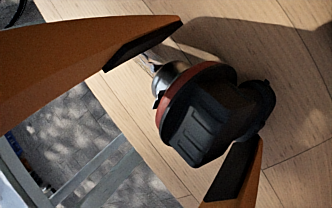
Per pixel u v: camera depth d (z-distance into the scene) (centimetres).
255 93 7.3
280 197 9.9
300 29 6.9
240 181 6.8
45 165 194.9
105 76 11.2
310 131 8.1
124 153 138.0
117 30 5.4
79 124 145.5
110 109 11.9
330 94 7.2
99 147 146.0
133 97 11.0
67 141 159.9
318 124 7.8
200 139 6.2
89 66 5.3
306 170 8.8
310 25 6.6
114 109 11.8
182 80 6.3
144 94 10.7
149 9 8.9
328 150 8.0
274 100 7.7
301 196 9.3
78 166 167.3
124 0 9.2
